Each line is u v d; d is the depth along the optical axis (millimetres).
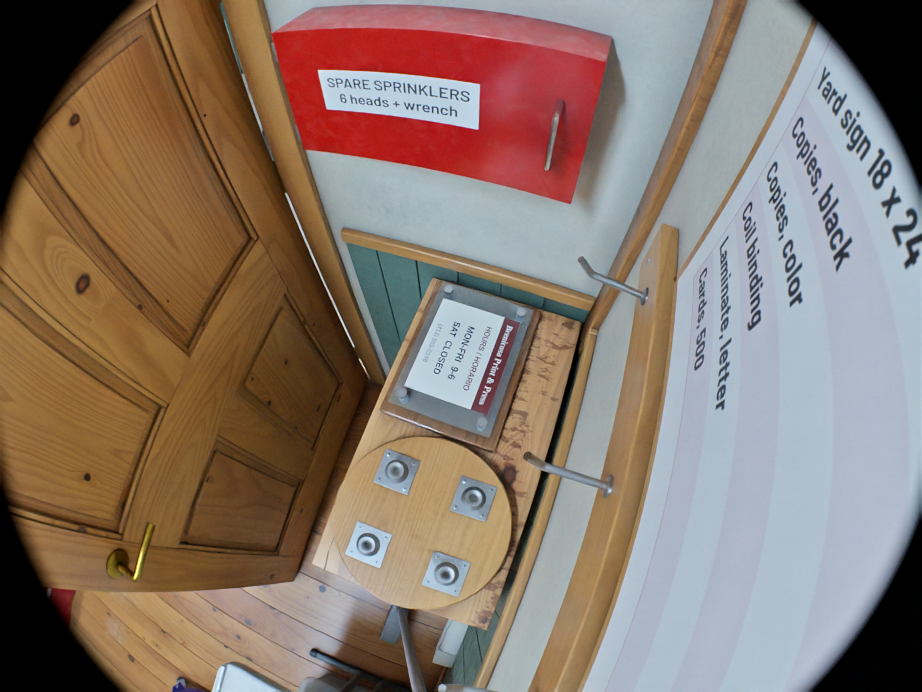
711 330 226
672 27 313
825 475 92
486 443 718
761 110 201
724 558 133
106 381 463
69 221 331
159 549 603
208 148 535
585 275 742
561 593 380
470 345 771
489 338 777
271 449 1023
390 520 650
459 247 796
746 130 228
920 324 61
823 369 109
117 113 334
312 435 1279
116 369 474
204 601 1265
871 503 67
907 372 65
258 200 712
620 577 234
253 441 926
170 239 527
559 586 399
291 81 436
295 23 377
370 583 604
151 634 1155
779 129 161
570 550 419
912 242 65
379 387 1674
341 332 1297
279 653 1206
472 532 644
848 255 101
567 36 343
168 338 578
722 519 148
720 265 232
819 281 120
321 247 919
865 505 69
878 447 71
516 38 334
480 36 333
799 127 138
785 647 73
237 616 1255
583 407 667
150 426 579
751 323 175
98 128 315
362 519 649
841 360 99
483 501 658
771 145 171
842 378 97
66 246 330
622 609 207
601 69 325
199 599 1265
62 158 279
